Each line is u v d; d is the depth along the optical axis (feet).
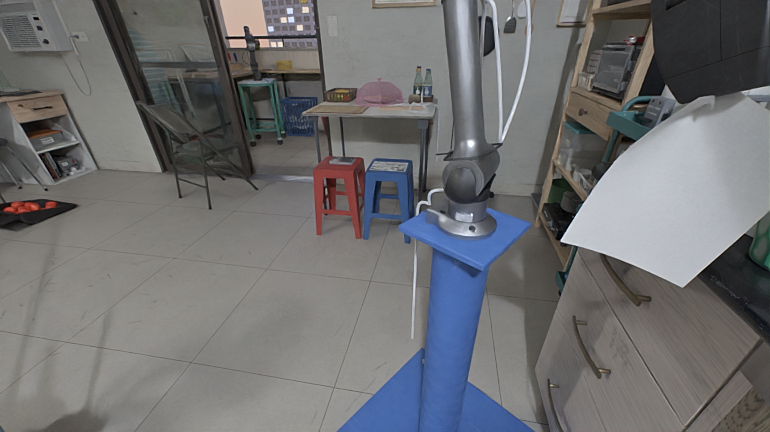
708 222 1.130
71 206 7.866
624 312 1.997
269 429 3.372
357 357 4.132
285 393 3.716
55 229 7.088
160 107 6.629
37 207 7.505
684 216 1.177
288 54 13.258
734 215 1.063
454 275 1.822
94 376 3.948
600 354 2.234
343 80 7.731
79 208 7.979
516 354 4.138
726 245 1.117
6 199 8.478
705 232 1.148
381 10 6.863
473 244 1.654
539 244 6.344
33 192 8.861
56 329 4.608
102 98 9.206
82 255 6.206
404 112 6.151
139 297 5.157
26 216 7.109
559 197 6.678
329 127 8.379
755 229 1.430
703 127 1.045
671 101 2.953
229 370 3.986
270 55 13.410
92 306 4.997
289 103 14.027
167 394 3.727
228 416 3.495
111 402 3.659
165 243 6.542
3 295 5.246
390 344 4.305
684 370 1.509
